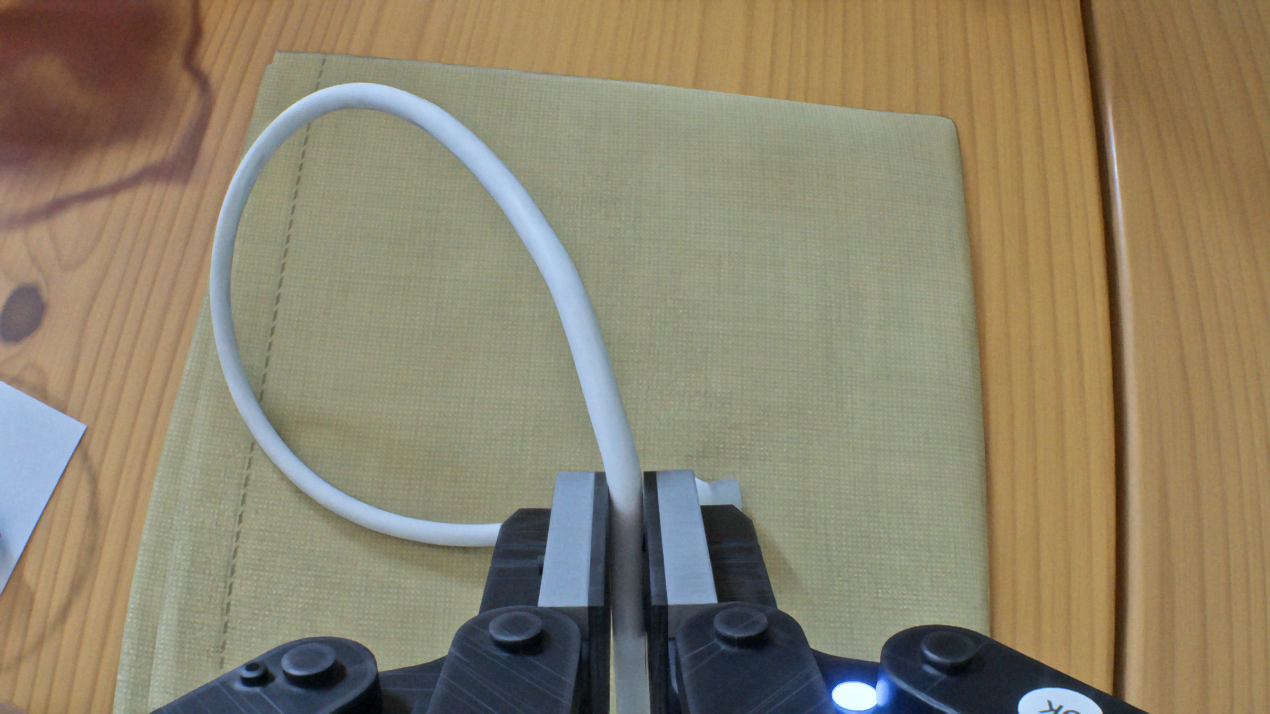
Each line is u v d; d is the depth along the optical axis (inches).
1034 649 7.72
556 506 4.55
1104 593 7.94
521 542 4.53
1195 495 8.35
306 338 8.23
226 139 9.00
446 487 7.84
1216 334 9.02
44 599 7.24
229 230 7.45
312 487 7.57
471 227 8.75
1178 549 8.14
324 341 8.23
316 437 7.91
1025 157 9.62
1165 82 10.23
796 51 9.88
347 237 8.62
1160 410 8.65
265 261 8.46
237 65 9.34
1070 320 8.94
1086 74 10.18
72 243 8.47
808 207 9.07
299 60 9.16
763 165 9.16
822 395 8.39
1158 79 10.24
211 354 8.07
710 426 8.21
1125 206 9.51
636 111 9.34
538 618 3.42
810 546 7.88
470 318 8.42
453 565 7.61
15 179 8.68
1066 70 10.14
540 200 8.91
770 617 3.50
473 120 9.18
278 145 7.06
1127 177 9.65
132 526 7.55
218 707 2.93
